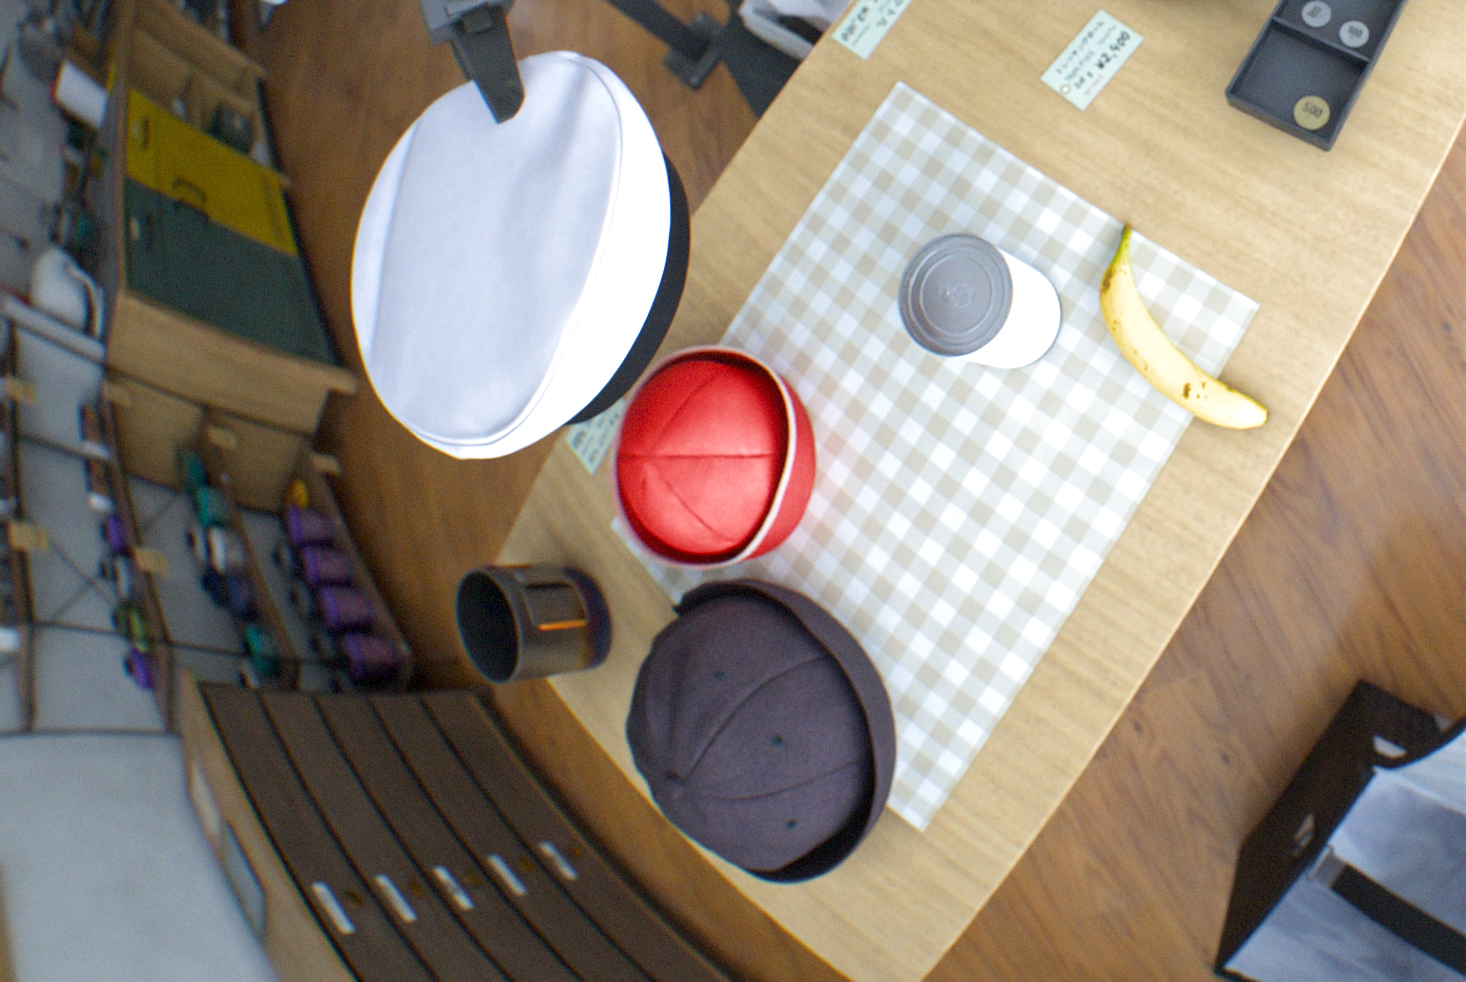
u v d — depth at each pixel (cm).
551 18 166.7
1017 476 53.0
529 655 37.7
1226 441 53.4
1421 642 102.2
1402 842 87.6
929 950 36.1
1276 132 63.1
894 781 42.9
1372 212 59.7
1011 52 68.1
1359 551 109.1
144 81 103.8
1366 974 65.4
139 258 62.6
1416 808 90.0
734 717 35.5
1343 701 99.2
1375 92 63.9
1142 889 86.6
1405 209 59.6
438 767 62.7
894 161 64.4
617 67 157.9
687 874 82.3
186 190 94.6
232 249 104.1
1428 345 121.9
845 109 67.0
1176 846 90.0
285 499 93.5
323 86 169.2
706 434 46.7
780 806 33.5
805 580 49.9
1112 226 60.7
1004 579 49.8
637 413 47.2
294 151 159.5
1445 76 64.0
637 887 77.4
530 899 51.9
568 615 43.5
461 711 81.1
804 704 39.0
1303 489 113.9
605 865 75.2
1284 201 60.7
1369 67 58.8
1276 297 57.6
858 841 35.7
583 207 29.9
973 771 43.5
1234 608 106.7
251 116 156.3
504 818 72.4
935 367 56.8
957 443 54.2
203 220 96.8
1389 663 101.2
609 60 159.0
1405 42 65.6
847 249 61.3
